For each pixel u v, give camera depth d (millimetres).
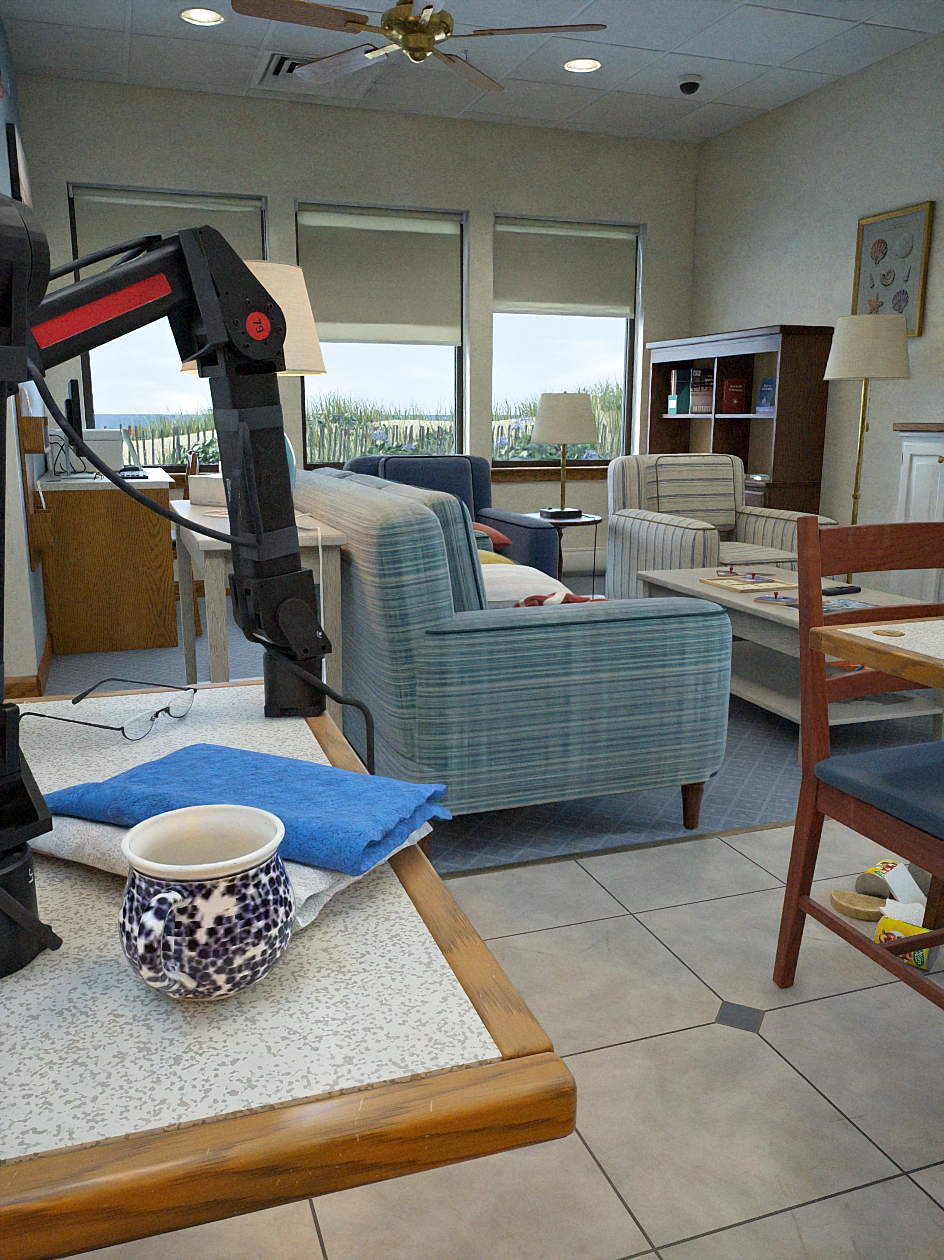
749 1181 1396
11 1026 487
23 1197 381
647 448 6635
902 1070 1635
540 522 4323
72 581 4430
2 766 537
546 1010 1798
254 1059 463
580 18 4384
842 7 4261
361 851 582
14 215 465
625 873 2340
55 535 4141
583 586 6315
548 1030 1740
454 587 2358
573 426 4711
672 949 2005
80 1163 397
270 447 918
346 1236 1302
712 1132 1492
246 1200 407
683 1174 1409
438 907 605
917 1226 1319
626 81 5207
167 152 5399
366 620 2296
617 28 4496
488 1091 440
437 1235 1303
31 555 3812
